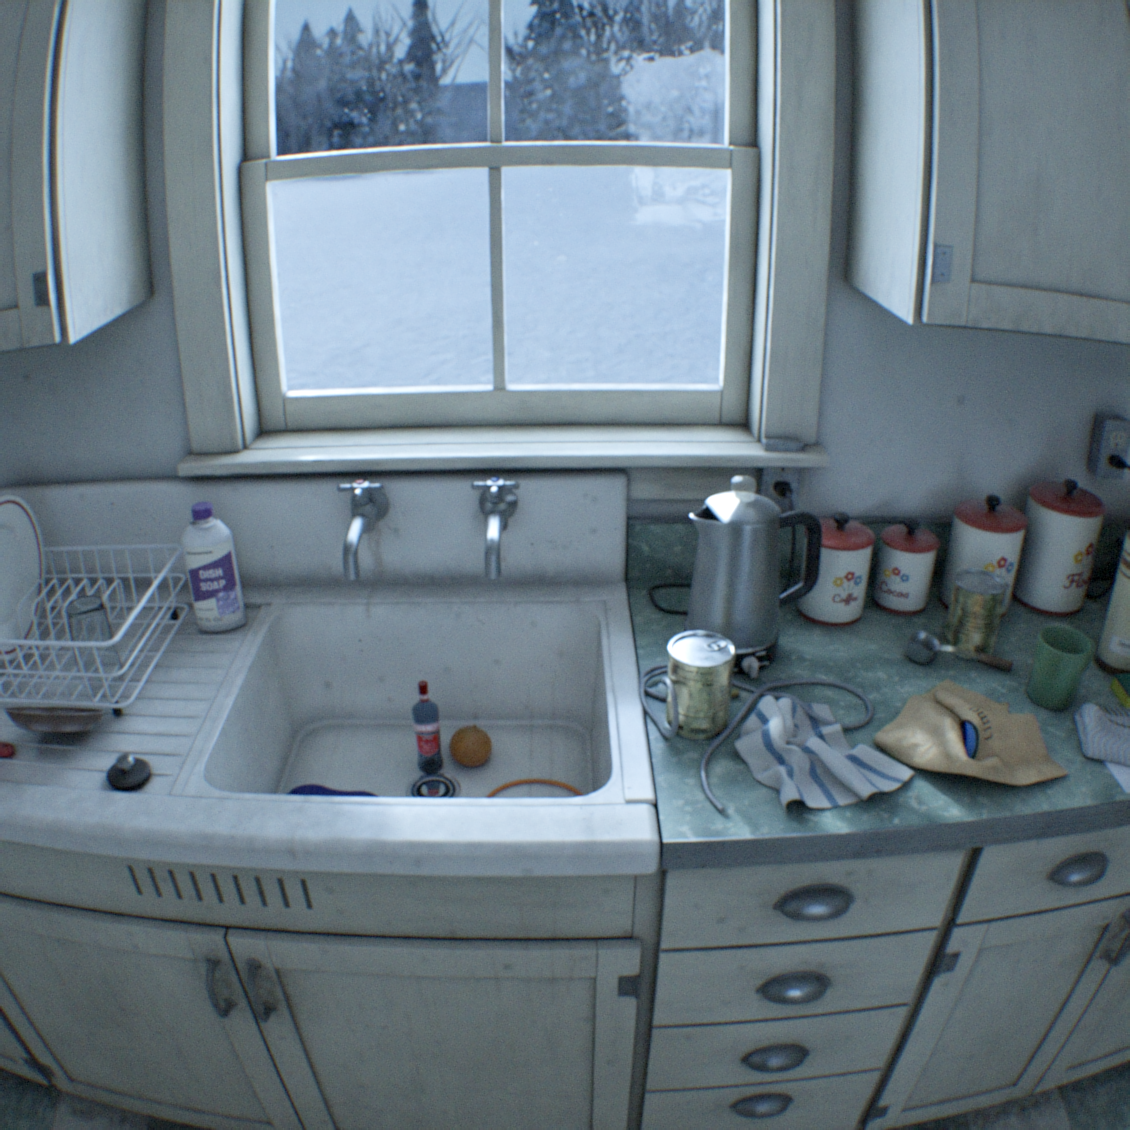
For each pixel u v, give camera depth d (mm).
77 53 955
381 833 1032
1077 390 1452
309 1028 1246
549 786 1440
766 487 1481
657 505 1539
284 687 1496
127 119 1169
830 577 1399
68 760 1137
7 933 1183
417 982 1192
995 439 1492
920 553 1412
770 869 1095
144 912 1155
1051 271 1059
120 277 1228
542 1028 1241
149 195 1287
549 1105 1340
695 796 1100
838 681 1308
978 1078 1381
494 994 1204
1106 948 1224
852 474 1519
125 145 1180
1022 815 1038
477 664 1542
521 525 1511
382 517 1494
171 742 1185
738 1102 1336
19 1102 1432
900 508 1547
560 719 1584
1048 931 1187
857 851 1047
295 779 1443
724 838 1033
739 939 1151
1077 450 1501
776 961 1175
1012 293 1066
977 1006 1270
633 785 1110
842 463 1510
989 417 1475
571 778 1457
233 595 1418
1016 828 1045
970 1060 1346
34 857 1116
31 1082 1501
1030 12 899
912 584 1438
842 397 1460
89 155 1069
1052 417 1474
